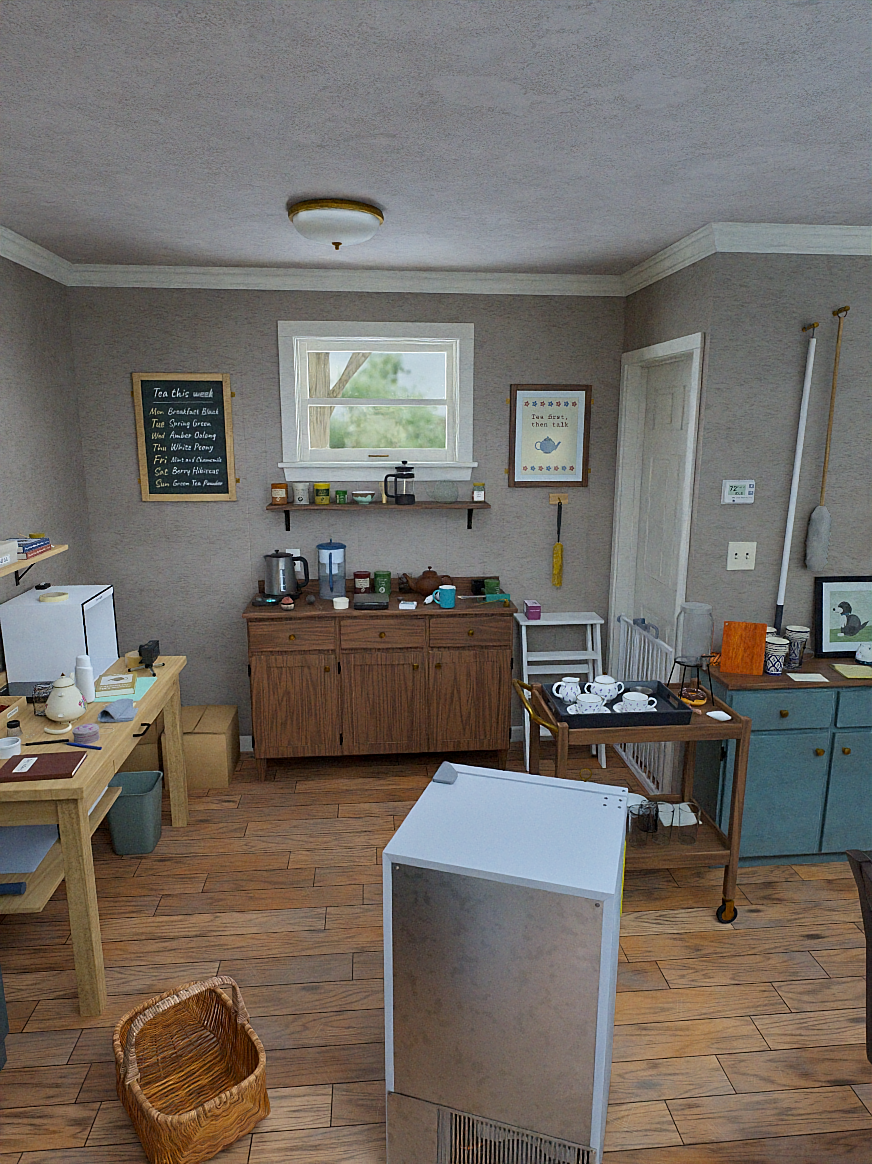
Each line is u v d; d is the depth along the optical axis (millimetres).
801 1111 1934
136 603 3844
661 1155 1817
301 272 3546
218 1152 1821
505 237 2936
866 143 1946
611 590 3999
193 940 2568
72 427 3543
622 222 2713
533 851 1581
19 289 3024
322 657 3548
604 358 3803
